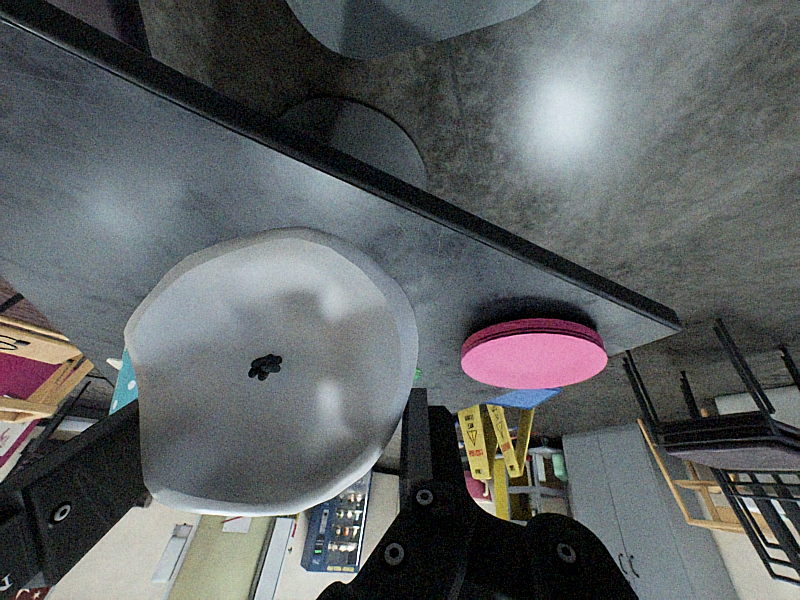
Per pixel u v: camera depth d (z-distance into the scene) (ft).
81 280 1.383
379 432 0.264
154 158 0.843
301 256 0.247
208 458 0.251
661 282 4.722
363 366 0.250
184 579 6.137
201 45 2.821
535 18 2.456
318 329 0.261
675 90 2.765
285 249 0.249
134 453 0.278
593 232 4.073
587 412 9.850
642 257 4.348
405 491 0.209
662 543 8.777
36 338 4.245
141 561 18.250
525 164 3.409
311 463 0.256
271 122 0.809
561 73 2.720
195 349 0.263
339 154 0.865
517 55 2.645
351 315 0.250
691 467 9.600
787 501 5.184
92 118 0.774
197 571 6.153
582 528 0.171
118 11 1.418
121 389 1.737
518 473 7.866
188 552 6.423
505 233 1.037
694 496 9.599
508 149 3.293
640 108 2.887
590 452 11.139
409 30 1.766
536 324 1.198
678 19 2.422
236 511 0.246
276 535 6.933
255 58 2.848
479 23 1.716
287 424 0.262
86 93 0.729
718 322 5.299
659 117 2.936
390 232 0.978
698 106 2.851
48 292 1.495
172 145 0.806
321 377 0.263
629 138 3.100
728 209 3.649
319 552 19.471
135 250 1.175
